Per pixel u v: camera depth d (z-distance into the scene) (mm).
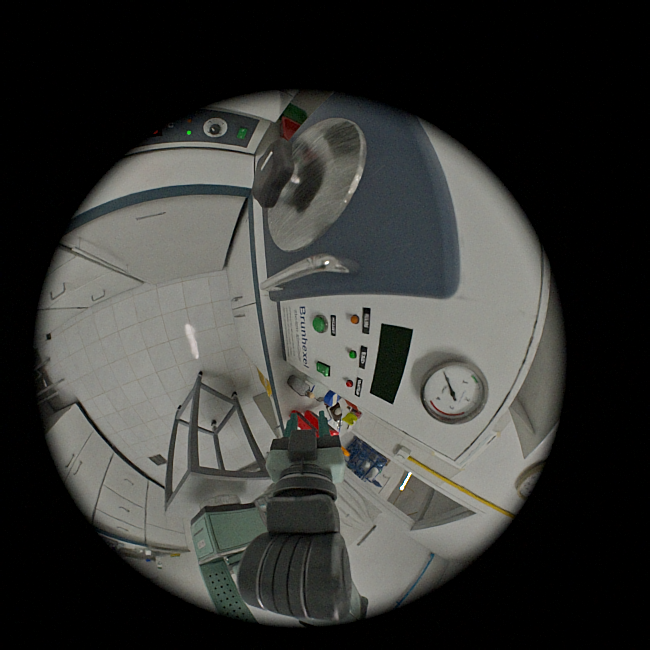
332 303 168
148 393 697
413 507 1508
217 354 1012
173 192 87
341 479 122
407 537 449
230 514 270
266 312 304
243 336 729
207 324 897
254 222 208
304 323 234
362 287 92
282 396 412
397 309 103
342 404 675
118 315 429
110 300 353
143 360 636
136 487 415
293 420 224
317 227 93
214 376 1042
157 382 739
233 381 1163
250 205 192
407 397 115
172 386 828
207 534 157
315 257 73
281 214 113
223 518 238
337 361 194
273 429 944
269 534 56
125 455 519
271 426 972
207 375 1002
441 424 83
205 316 869
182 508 235
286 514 72
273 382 377
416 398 106
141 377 642
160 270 417
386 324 117
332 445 145
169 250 305
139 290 493
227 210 231
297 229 109
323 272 116
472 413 53
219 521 218
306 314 221
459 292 53
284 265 164
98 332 331
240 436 1373
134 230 114
